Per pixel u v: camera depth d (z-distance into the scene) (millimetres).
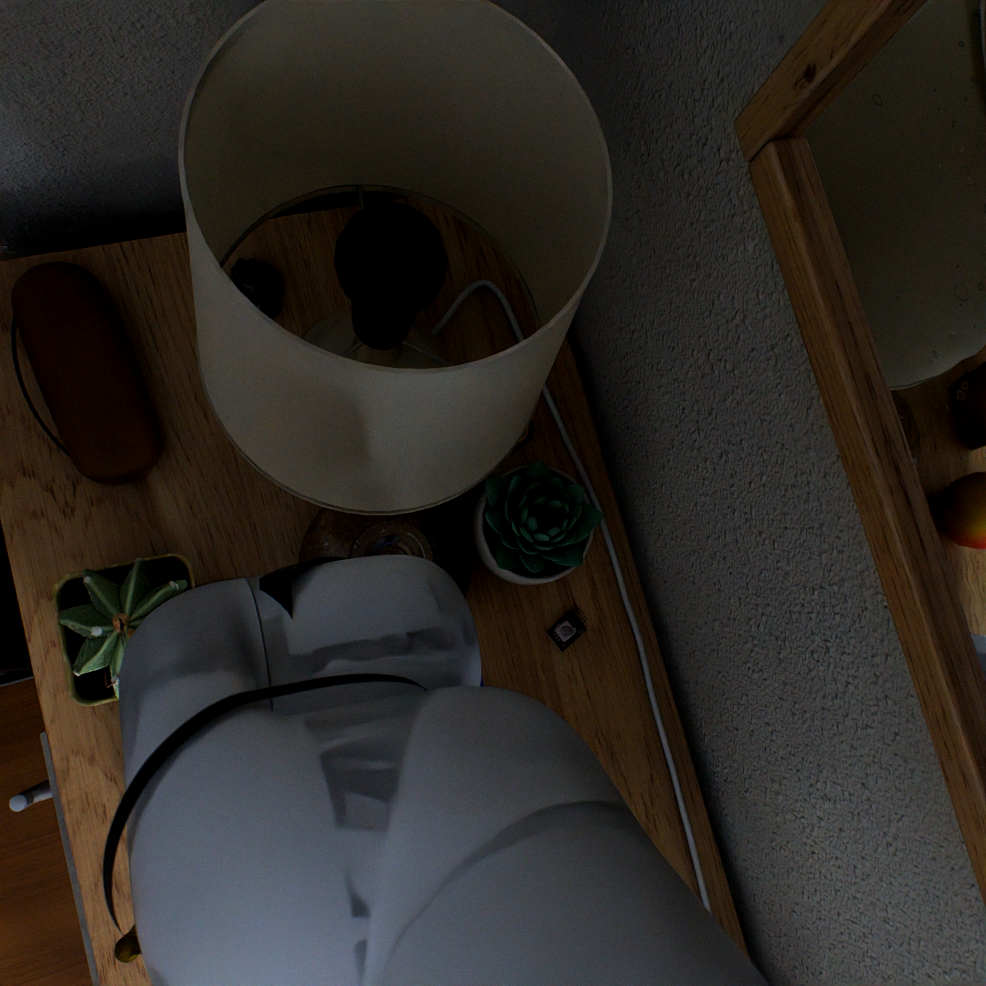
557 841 185
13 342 571
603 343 655
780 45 379
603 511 664
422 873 186
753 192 425
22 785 1272
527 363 337
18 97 522
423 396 321
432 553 575
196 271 330
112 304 613
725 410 502
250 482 612
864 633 424
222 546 601
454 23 348
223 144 372
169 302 621
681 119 472
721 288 474
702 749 660
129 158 612
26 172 595
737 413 490
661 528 634
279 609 284
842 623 440
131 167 623
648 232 541
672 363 553
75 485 588
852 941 509
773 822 572
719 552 553
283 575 288
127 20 486
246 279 605
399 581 294
